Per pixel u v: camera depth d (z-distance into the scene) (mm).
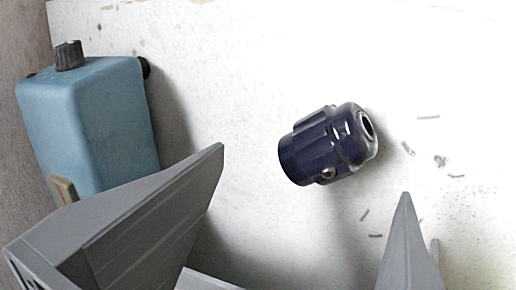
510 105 118
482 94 123
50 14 202
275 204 201
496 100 121
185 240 112
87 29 193
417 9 119
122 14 176
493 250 155
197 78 178
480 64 117
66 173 164
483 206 146
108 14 180
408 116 143
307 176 143
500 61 112
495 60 113
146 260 91
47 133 154
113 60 165
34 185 308
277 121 172
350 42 138
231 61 165
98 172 155
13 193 278
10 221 275
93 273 69
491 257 158
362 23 132
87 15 188
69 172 162
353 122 127
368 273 201
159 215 94
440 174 149
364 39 135
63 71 158
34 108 150
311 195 187
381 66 137
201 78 177
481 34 111
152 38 177
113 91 157
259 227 217
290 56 152
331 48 143
